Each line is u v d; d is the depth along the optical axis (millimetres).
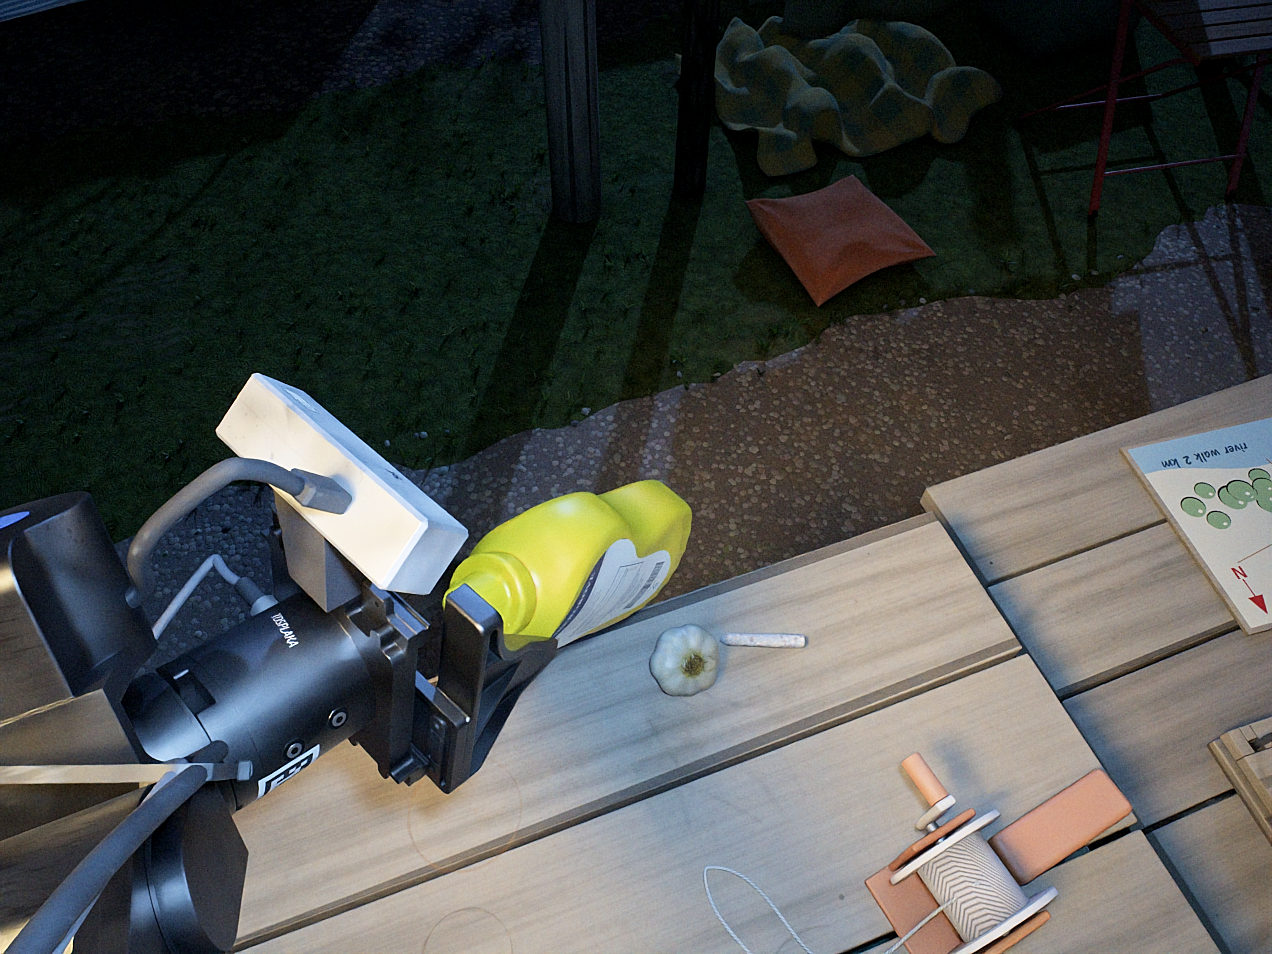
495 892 552
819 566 682
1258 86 2192
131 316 2075
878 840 570
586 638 648
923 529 701
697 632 608
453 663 327
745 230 2250
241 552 1720
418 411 1918
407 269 2166
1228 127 2512
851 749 603
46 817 243
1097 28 2696
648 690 626
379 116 2518
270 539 333
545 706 619
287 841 568
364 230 2245
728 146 2445
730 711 618
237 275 2153
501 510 1777
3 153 2415
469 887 554
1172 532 841
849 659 640
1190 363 2005
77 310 2069
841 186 2249
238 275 2153
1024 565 820
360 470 270
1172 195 2339
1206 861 676
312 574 298
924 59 2589
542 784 589
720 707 619
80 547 258
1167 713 742
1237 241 2239
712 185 2350
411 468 1833
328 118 2513
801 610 661
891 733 610
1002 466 883
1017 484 871
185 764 221
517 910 546
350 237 2230
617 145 2445
